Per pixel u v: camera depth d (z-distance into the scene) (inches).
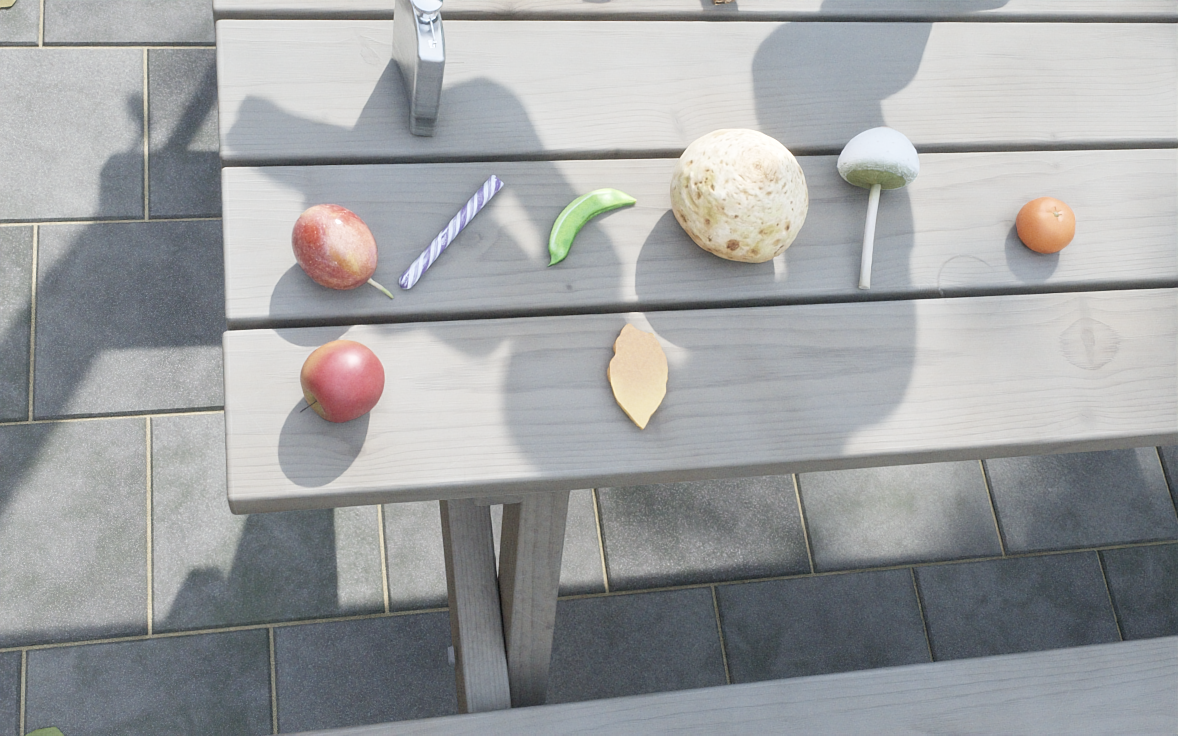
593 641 68.19
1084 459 77.63
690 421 41.58
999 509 75.34
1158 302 46.65
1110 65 50.62
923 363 43.94
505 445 40.15
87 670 63.22
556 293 42.48
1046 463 77.07
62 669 63.04
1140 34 51.53
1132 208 48.08
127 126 74.94
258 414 39.13
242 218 41.52
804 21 49.34
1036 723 52.19
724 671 68.91
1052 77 49.85
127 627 64.27
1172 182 48.89
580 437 40.69
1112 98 49.98
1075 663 53.49
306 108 43.50
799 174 41.98
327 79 44.08
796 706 50.72
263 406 39.26
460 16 46.36
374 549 68.03
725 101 46.67
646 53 46.87
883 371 43.54
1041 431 43.73
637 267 43.39
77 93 75.18
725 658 69.32
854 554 72.71
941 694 51.96
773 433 41.93
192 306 71.38
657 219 44.25
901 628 71.45
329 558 67.43
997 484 75.95
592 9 47.21
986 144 48.14
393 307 41.26
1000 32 50.26
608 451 40.68
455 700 65.79
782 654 69.68
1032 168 47.97
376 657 65.91
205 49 77.83
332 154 43.05
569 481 40.53
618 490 71.62
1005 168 47.74
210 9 78.95
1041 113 49.07
